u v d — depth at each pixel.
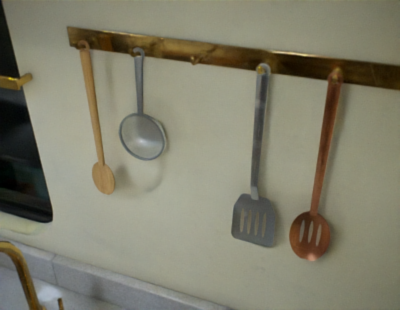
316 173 0.653
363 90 0.599
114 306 1.046
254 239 0.770
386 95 0.591
